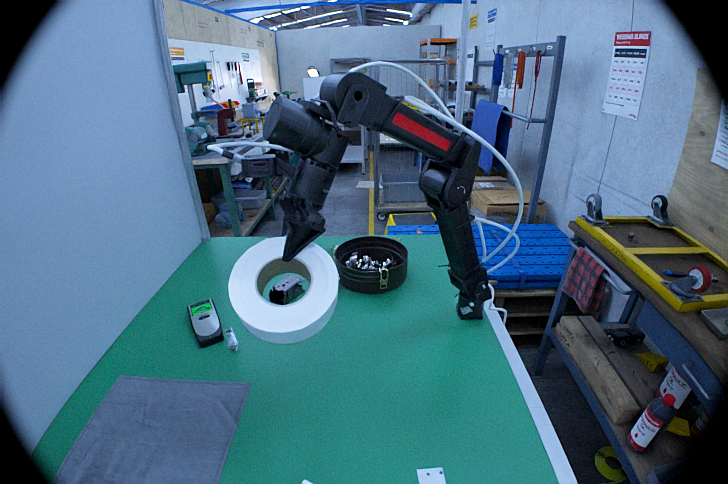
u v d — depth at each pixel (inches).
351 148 221.96
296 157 196.77
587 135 74.75
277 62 242.67
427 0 149.65
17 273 20.18
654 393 46.42
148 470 19.45
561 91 84.67
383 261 40.85
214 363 27.84
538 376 67.14
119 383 25.63
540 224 86.46
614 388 44.30
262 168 18.05
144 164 35.06
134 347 29.40
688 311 32.32
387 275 34.23
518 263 69.77
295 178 18.98
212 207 119.48
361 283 35.37
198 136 94.25
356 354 28.50
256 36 195.52
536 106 99.51
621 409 41.39
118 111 30.54
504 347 28.79
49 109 22.44
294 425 22.75
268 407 24.05
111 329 29.74
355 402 24.34
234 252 45.11
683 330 30.75
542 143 78.85
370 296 35.66
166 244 39.41
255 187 152.46
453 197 23.17
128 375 26.46
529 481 18.61
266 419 23.17
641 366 51.43
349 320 32.37
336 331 31.06
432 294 35.69
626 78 59.52
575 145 80.03
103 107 28.46
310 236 19.36
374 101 18.23
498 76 100.84
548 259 70.81
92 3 25.08
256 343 29.92
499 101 129.97
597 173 71.82
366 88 17.45
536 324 72.40
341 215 145.17
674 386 41.42
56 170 23.64
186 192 44.04
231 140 111.56
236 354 28.76
